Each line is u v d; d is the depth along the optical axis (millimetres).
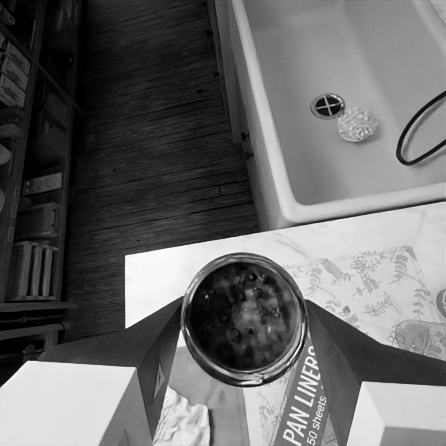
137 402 73
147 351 81
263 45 895
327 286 415
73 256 1536
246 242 460
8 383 68
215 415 382
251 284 125
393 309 390
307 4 845
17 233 1479
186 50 1942
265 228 942
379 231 430
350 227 440
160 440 383
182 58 1921
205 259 462
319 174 714
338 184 696
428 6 552
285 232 454
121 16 2197
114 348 83
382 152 701
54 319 1430
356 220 442
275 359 119
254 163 927
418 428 54
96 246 1533
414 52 592
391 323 385
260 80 559
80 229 1588
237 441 368
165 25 2070
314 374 354
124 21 2169
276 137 509
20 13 1649
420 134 615
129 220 1554
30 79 1428
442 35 524
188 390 399
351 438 72
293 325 120
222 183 1535
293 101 805
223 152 1603
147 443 80
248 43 600
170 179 1601
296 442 333
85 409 61
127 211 1576
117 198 1618
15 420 59
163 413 390
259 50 891
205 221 1474
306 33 882
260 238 458
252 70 573
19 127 1317
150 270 471
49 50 1923
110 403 62
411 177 654
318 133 755
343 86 791
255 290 123
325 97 789
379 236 428
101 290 1440
